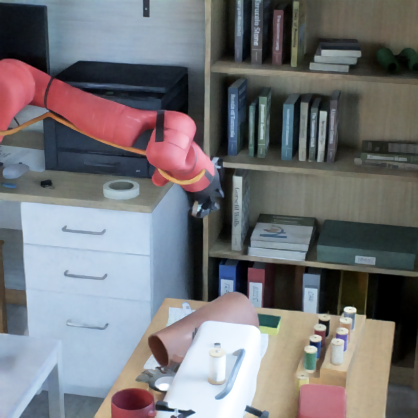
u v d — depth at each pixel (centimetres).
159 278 337.9
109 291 331.6
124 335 336.2
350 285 379.8
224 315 225.7
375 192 366.8
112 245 325.5
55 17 372.5
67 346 342.3
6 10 355.9
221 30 346.3
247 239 369.8
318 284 352.5
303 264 353.1
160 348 227.0
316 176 369.4
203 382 160.7
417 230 363.7
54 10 371.6
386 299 378.8
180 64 368.8
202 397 156.6
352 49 331.2
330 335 235.7
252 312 228.0
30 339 237.6
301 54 343.5
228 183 377.4
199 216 204.3
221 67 334.8
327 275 382.0
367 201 368.6
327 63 331.8
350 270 377.7
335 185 369.0
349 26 348.1
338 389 208.0
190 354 169.2
